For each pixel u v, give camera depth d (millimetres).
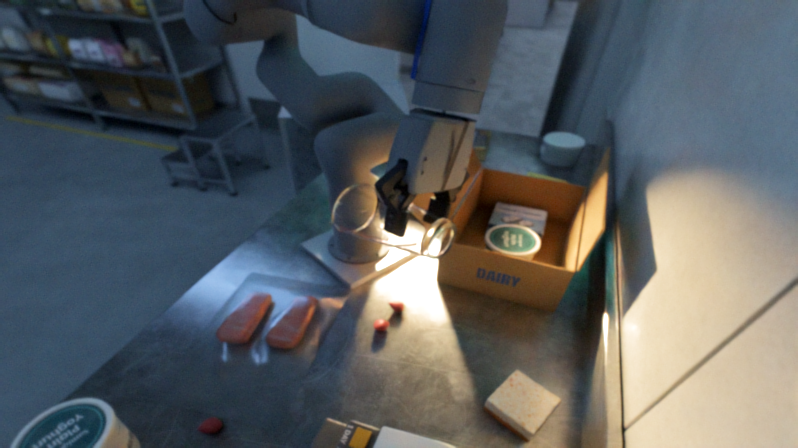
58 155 2874
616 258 733
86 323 1704
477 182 889
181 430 553
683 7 793
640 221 658
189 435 548
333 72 2715
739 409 293
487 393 606
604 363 549
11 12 3319
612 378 528
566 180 1115
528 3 6458
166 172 2506
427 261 838
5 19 3393
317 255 822
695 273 420
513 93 4116
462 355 658
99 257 2032
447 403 592
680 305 432
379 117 671
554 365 646
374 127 651
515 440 551
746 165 383
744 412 287
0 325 1687
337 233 780
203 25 604
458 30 394
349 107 687
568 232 908
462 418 574
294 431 555
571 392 610
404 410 582
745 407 287
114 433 471
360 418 571
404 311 729
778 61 382
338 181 673
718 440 305
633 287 596
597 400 532
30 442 447
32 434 454
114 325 1699
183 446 536
